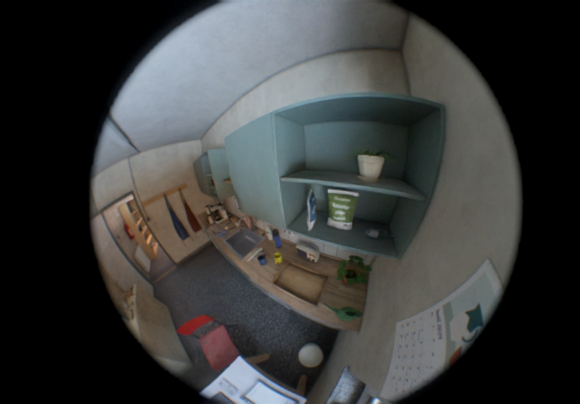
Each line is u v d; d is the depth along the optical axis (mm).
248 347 565
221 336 444
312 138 685
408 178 439
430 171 247
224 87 518
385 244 506
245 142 575
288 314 1086
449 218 155
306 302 653
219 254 2001
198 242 1966
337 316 545
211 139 1393
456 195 134
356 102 294
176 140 1070
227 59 242
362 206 718
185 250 1616
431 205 253
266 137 491
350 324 471
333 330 848
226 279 1478
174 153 1194
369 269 664
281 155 541
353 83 406
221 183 1205
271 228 1394
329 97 292
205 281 1311
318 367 407
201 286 1190
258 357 384
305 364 364
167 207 1209
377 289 518
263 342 675
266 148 520
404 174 491
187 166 1545
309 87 525
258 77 537
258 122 472
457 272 78
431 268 177
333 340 721
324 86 487
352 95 256
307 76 484
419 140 300
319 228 698
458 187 126
